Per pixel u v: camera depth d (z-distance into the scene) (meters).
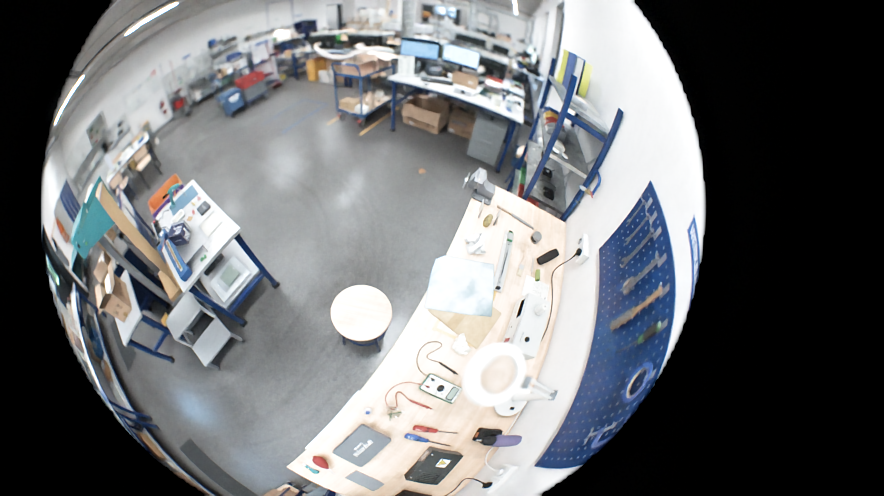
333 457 0.472
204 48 4.598
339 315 1.178
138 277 1.030
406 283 1.934
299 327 1.667
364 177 2.768
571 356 0.506
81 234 0.395
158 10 1.363
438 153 3.077
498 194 1.384
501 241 1.157
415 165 2.907
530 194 1.362
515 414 0.533
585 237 0.835
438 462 0.400
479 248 1.129
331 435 0.557
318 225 2.331
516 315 0.823
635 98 0.382
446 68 2.809
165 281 1.363
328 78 4.795
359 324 1.147
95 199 0.503
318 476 0.375
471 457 0.416
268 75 4.525
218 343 1.293
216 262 1.632
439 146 3.185
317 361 1.485
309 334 1.633
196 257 1.117
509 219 1.252
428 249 2.146
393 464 0.448
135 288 1.250
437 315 0.920
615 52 0.455
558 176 1.499
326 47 4.355
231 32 5.087
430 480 0.325
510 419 0.521
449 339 0.847
